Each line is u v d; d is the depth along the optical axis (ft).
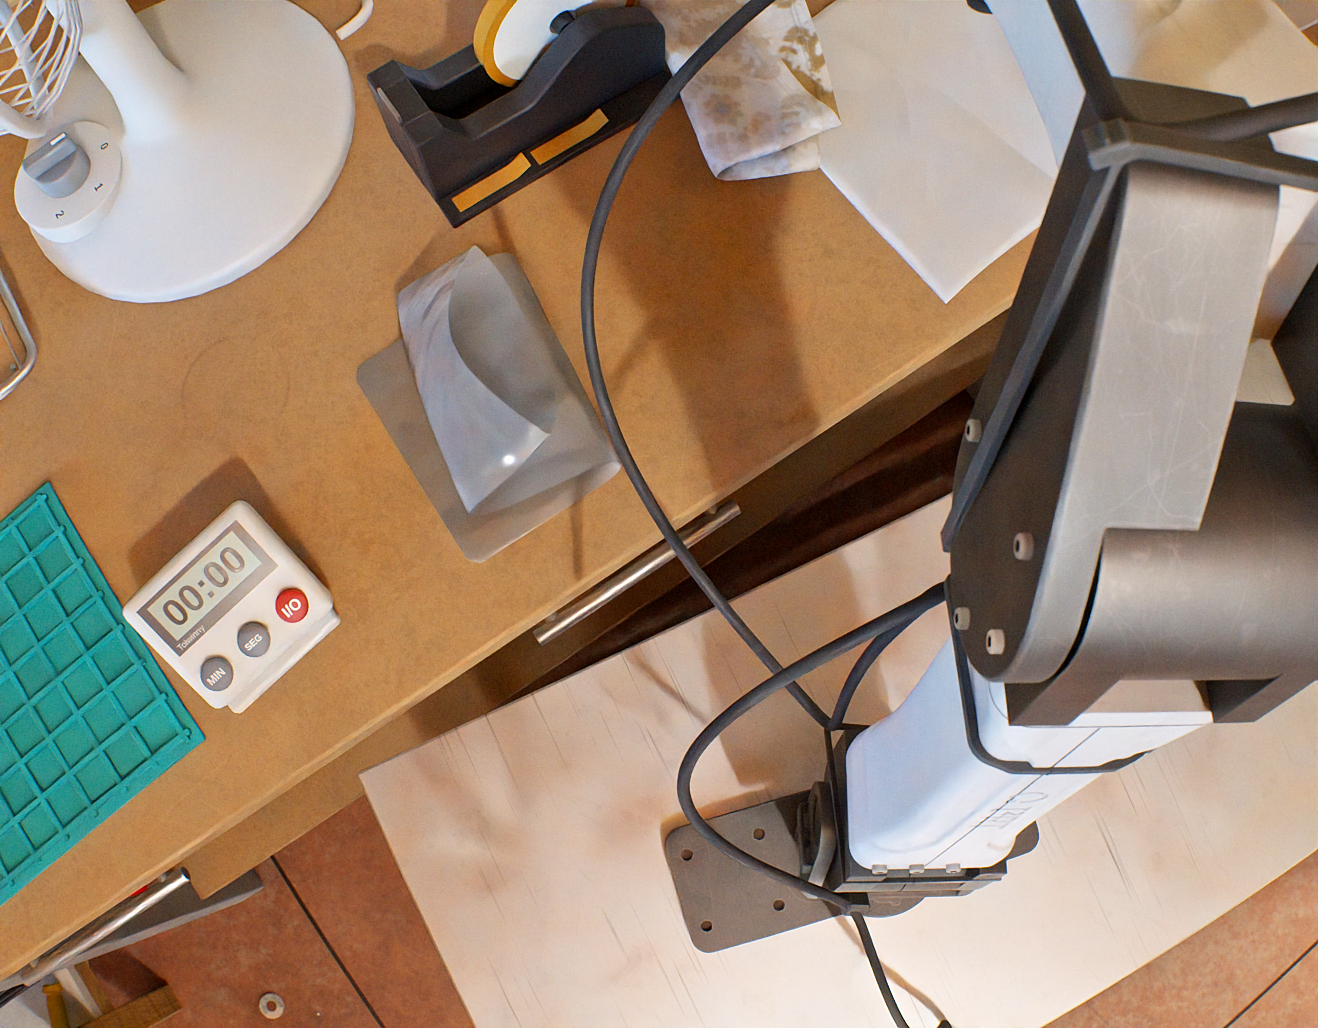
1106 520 0.582
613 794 1.838
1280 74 0.552
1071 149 0.550
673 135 1.835
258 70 1.758
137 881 1.588
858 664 1.245
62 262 1.732
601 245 1.793
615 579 1.962
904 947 1.791
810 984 1.778
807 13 1.833
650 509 1.371
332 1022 4.138
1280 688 0.691
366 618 1.671
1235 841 1.825
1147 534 0.603
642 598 3.829
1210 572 0.606
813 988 1.777
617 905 1.802
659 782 1.843
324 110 1.778
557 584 1.684
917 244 1.790
